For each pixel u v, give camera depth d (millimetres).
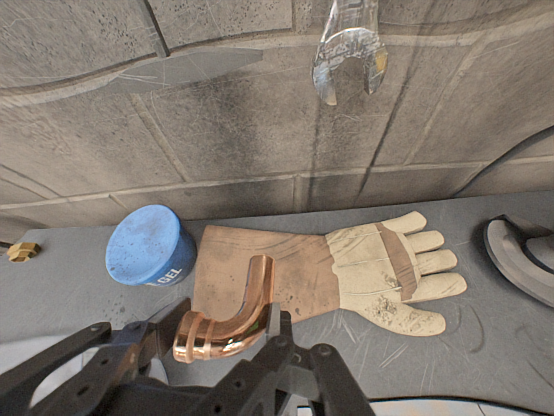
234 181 330
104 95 184
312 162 294
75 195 344
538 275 169
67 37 137
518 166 302
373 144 264
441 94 192
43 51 144
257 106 213
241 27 145
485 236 200
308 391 59
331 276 205
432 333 158
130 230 213
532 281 168
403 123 231
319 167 304
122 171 292
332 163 297
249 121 230
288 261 221
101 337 68
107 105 195
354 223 266
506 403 138
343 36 106
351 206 411
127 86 124
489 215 242
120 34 139
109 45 144
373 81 131
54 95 177
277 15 138
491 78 172
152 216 223
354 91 197
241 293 204
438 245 212
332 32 106
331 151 275
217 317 192
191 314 102
